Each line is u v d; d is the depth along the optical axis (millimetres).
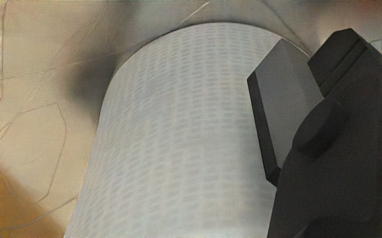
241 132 107
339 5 156
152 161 103
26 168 160
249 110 114
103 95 157
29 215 163
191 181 95
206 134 106
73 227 103
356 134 64
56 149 159
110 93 147
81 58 154
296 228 61
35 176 161
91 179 114
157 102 121
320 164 66
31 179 161
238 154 101
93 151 130
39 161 160
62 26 152
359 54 93
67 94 156
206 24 152
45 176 161
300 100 84
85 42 154
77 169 161
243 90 121
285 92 90
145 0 152
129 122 121
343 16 157
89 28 153
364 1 157
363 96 68
